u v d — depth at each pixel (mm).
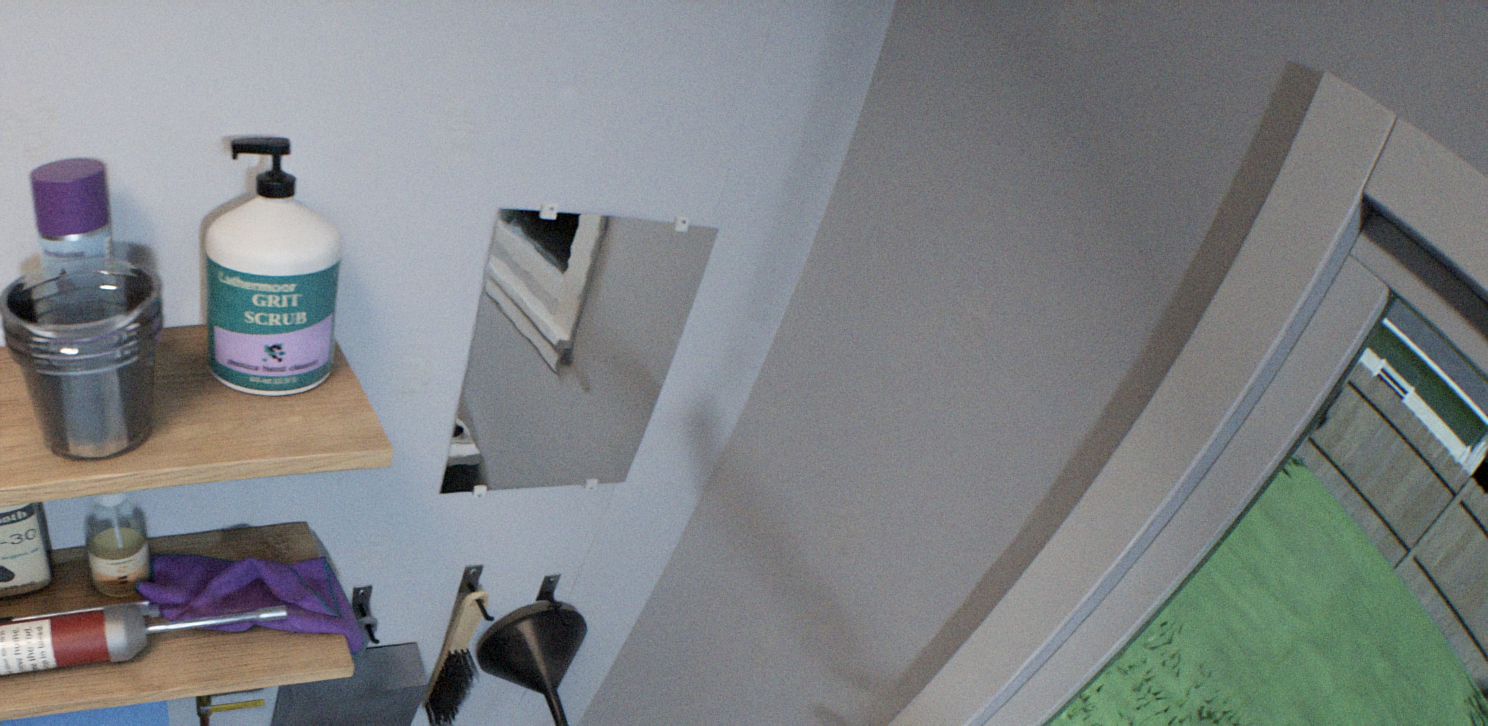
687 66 614
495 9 571
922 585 727
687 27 580
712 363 925
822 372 827
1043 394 523
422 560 1150
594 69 619
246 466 655
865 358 751
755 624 1041
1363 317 198
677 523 1170
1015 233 504
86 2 534
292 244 604
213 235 626
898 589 765
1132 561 472
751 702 1067
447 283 804
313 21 573
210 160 667
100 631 854
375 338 850
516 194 726
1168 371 376
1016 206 492
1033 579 564
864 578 818
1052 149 428
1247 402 318
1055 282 476
